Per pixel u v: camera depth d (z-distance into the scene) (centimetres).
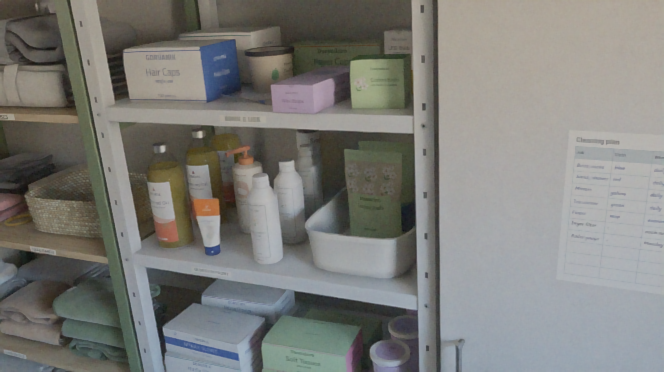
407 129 98.8
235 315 146.5
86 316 152.3
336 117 103.2
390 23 142.6
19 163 182.0
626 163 84.8
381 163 122.1
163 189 129.7
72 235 151.2
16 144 208.2
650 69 79.9
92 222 147.0
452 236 99.2
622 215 87.4
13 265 182.9
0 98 141.5
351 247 114.1
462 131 92.7
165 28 168.2
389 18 142.3
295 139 163.3
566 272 93.5
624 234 88.1
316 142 150.2
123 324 142.9
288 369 132.8
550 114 86.8
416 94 96.0
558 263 93.5
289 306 159.1
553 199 90.6
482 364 104.9
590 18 80.7
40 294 172.1
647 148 83.1
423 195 101.2
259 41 134.7
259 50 127.2
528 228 93.6
